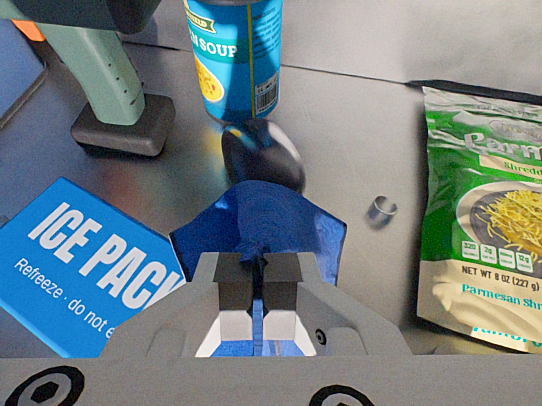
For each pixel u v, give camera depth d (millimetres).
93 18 172
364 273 232
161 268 210
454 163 255
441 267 212
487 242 212
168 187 270
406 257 239
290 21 311
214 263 86
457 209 228
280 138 255
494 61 299
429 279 212
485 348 207
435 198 246
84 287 204
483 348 207
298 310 80
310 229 198
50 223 227
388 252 241
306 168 281
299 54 337
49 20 178
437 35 291
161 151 290
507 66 300
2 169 279
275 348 112
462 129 273
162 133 283
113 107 256
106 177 275
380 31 300
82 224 227
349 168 281
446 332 212
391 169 281
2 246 218
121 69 237
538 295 195
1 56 294
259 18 227
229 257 89
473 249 210
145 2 173
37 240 221
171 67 351
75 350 185
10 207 260
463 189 236
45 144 294
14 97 313
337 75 345
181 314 68
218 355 192
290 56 341
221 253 91
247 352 198
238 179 245
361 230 250
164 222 253
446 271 208
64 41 212
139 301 199
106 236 222
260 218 128
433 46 300
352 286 227
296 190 243
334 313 68
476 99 311
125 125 274
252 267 81
